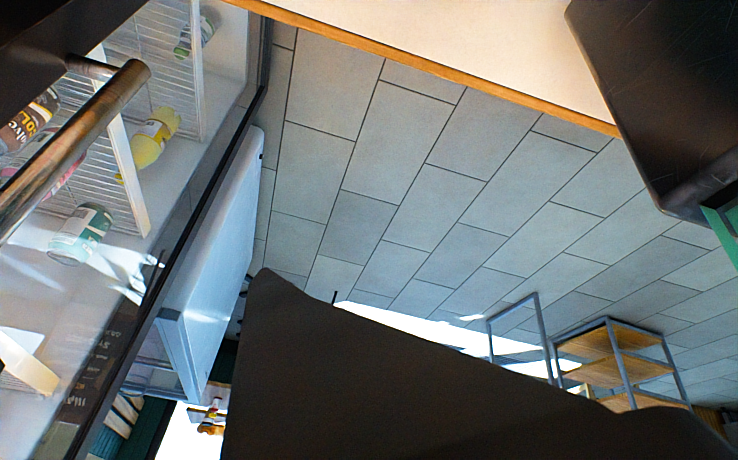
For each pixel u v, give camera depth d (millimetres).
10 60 284
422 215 1882
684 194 142
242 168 1370
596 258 1995
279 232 2129
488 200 1750
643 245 1877
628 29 193
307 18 303
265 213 2009
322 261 2314
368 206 1874
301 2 293
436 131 1486
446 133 1489
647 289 2165
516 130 1443
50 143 280
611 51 201
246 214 1639
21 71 296
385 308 2707
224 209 1250
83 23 348
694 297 2175
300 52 1297
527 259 2069
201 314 1279
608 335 2510
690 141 143
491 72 320
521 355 3089
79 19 342
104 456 2607
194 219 873
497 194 1714
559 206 1729
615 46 199
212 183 944
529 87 326
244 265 2037
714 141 134
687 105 149
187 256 1114
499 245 2001
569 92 326
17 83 295
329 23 303
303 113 1490
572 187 1633
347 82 1365
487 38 299
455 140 1510
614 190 1620
